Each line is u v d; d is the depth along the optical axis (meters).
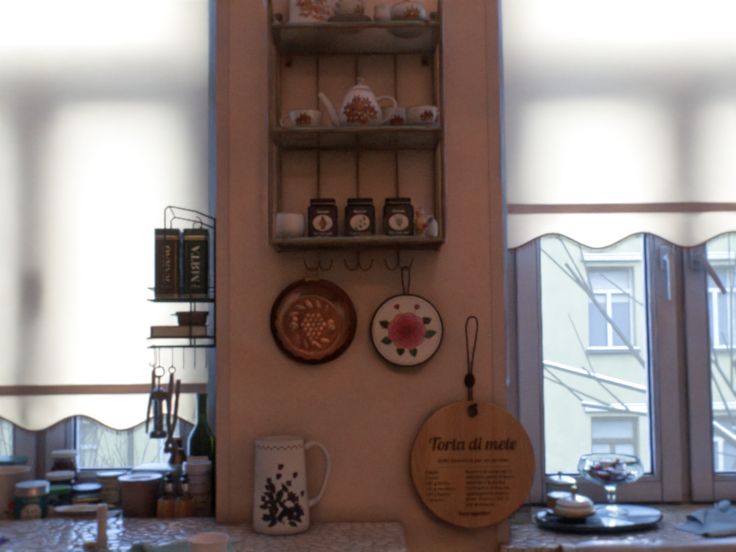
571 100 2.250
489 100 1.933
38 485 1.959
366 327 1.903
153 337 1.926
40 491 1.957
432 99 1.935
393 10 1.815
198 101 2.248
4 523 1.891
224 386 1.892
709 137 2.245
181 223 2.228
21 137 2.242
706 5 2.266
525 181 2.237
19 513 1.943
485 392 1.895
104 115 2.246
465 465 1.845
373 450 1.886
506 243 2.317
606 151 2.242
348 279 1.910
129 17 2.262
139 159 2.239
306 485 1.804
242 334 1.902
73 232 2.227
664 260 2.277
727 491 2.257
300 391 1.894
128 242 2.225
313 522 1.865
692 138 2.244
